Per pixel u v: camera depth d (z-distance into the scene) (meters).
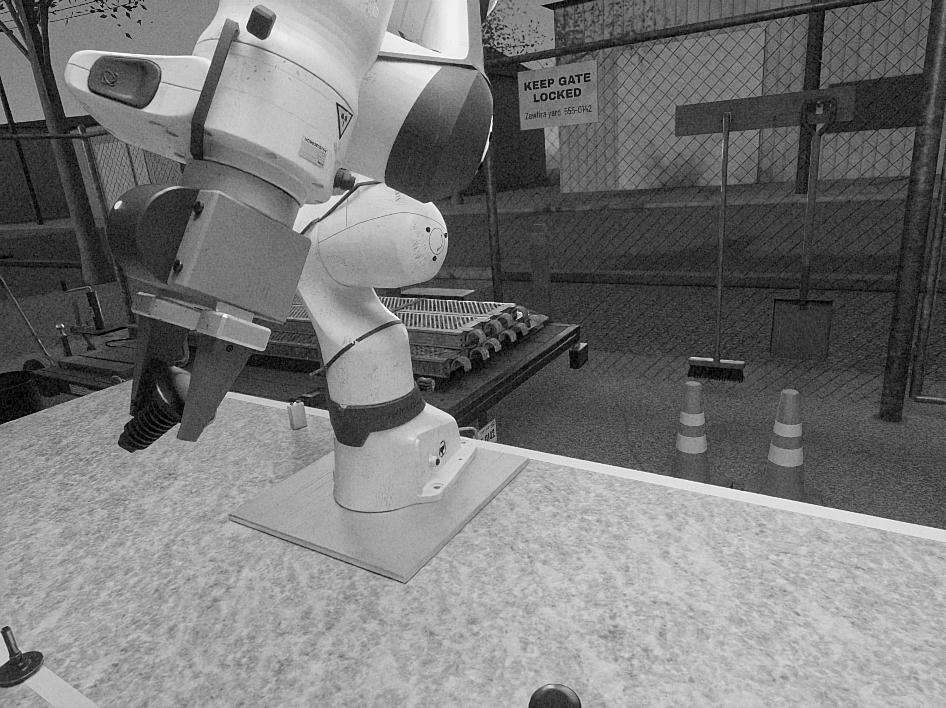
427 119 0.396
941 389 3.195
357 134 0.402
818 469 2.547
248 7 0.301
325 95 0.310
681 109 2.939
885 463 2.548
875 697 0.481
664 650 0.543
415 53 0.403
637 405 3.327
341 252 0.688
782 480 2.235
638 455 2.792
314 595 0.653
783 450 2.213
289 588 0.667
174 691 0.545
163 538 0.783
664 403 3.322
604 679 0.518
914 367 2.801
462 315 2.626
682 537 0.695
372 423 0.757
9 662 0.587
